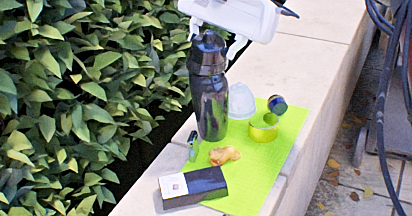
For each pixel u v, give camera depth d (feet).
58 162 3.030
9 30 2.292
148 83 3.864
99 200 3.335
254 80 3.555
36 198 2.693
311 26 4.279
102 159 3.368
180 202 2.496
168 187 2.511
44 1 2.332
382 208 4.647
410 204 4.670
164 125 5.243
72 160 3.113
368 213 4.607
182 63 4.155
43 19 2.672
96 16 3.070
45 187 2.870
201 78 2.651
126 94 3.672
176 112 5.452
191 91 2.740
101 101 3.628
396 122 5.185
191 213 2.494
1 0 2.135
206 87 2.661
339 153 5.381
